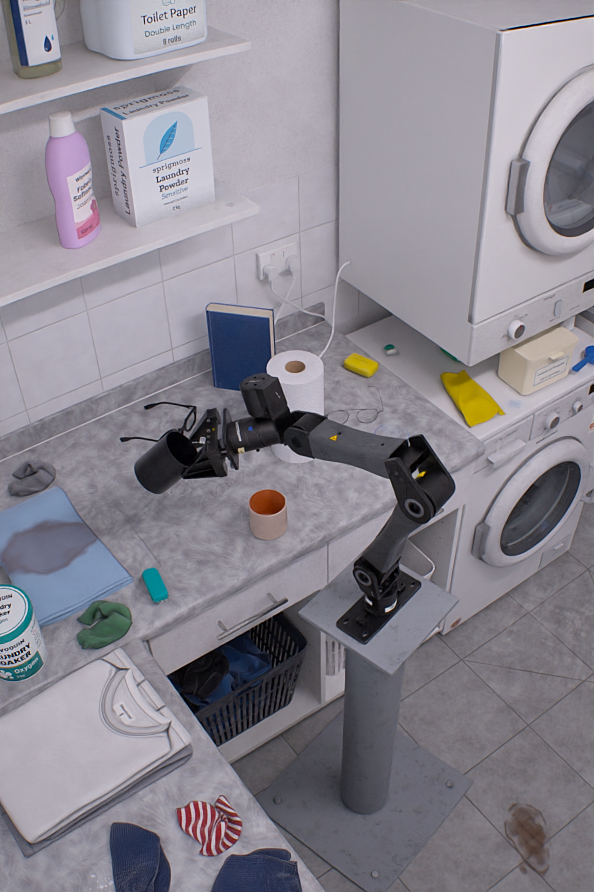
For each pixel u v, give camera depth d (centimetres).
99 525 183.6
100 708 145.0
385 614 164.2
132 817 133.7
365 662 171.2
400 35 170.9
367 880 207.2
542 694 249.5
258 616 179.8
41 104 159.2
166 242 165.1
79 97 163.2
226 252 208.0
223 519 184.6
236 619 183.0
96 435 205.9
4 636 143.6
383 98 184.6
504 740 238.4
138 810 134.7
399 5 167.0
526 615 272.1
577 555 290.4
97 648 158.8
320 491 190.5
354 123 197.3
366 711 183.8
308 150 205.4
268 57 183.7
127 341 205.0
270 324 204.9
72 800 130.5
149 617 165.1
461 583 251.1
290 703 236.1
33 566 170.0
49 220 172.2
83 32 148.2
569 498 257.9
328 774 230.9
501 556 246.7
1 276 155.6
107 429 207.5
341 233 221.8
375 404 212.7
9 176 163.8
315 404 188.0
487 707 247.0
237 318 202.5
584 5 167.8
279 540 179.8
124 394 211.8
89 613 163.6
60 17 151.1
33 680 153.9
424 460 139.2
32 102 132.8
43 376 195.6
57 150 149.1
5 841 129.6
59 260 159.2
